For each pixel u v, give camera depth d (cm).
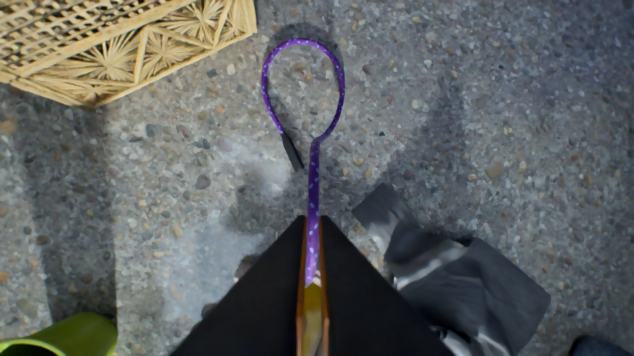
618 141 40.8
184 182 31.7
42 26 18.5
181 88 31.6
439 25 36.5
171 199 31.5
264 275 9.8
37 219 29.4
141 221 31.0
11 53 19.1
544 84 38.9
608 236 40.5
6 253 29.0
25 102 29.3
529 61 38.5
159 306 31.3
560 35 39.3
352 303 8.4
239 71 32.6
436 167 36.4
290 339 7.1
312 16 33.9
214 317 7.7
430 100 36.3
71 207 29.9
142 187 31.0
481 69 37.4
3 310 29.0
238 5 26.8
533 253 38.6
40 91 23.7
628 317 41.1
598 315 40.3
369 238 35.0
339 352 6.7
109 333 29.1
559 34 39.3
